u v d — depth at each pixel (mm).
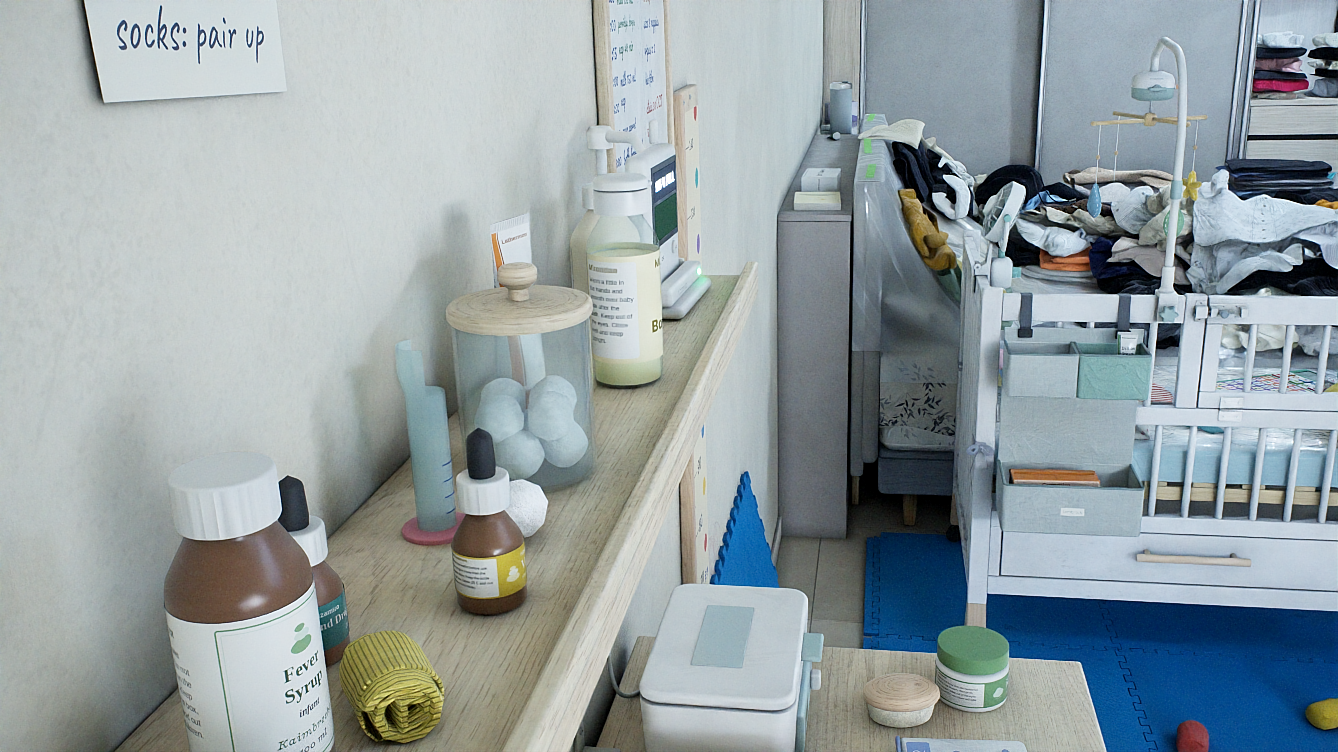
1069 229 4367
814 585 3404
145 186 479
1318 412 2667
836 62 5809
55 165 426
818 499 3659
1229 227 3751
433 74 783
